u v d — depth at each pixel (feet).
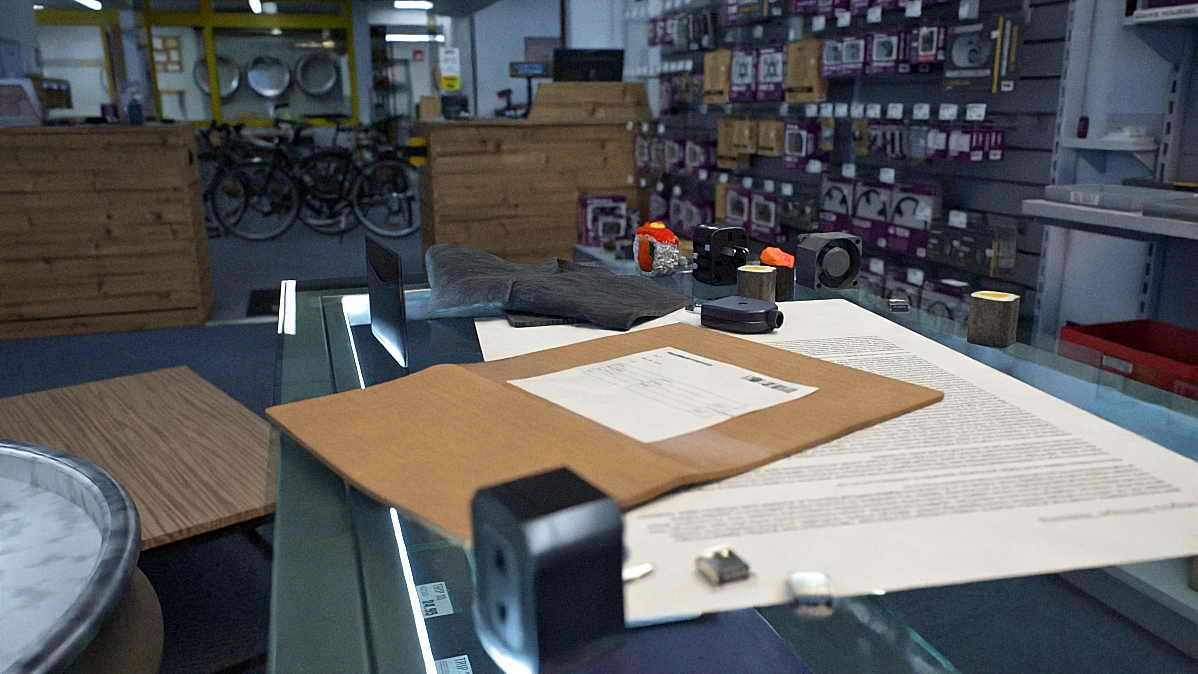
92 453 6.024
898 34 9.383
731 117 14.492
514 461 1.302
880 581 0.993
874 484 1.243
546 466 1.277
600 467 1.258
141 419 6.667
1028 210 6.998
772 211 12.391
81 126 14.366
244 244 24.761
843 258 2.509
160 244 15.167
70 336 15.046
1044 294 8.623
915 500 1.193
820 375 1.696
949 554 1.051
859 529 1.114
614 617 0.830
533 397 1.563
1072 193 6.733
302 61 48.612
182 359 13.633
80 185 14.598
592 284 2.255
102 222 14.820
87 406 6.965
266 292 18.338
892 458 1.333
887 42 9.608
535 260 17.269
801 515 1.153
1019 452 1.351
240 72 48.035
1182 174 7.290
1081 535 1.094
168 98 47.799
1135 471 1.279
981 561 1.034
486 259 2.361
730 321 2.048
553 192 17.069
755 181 13.906
